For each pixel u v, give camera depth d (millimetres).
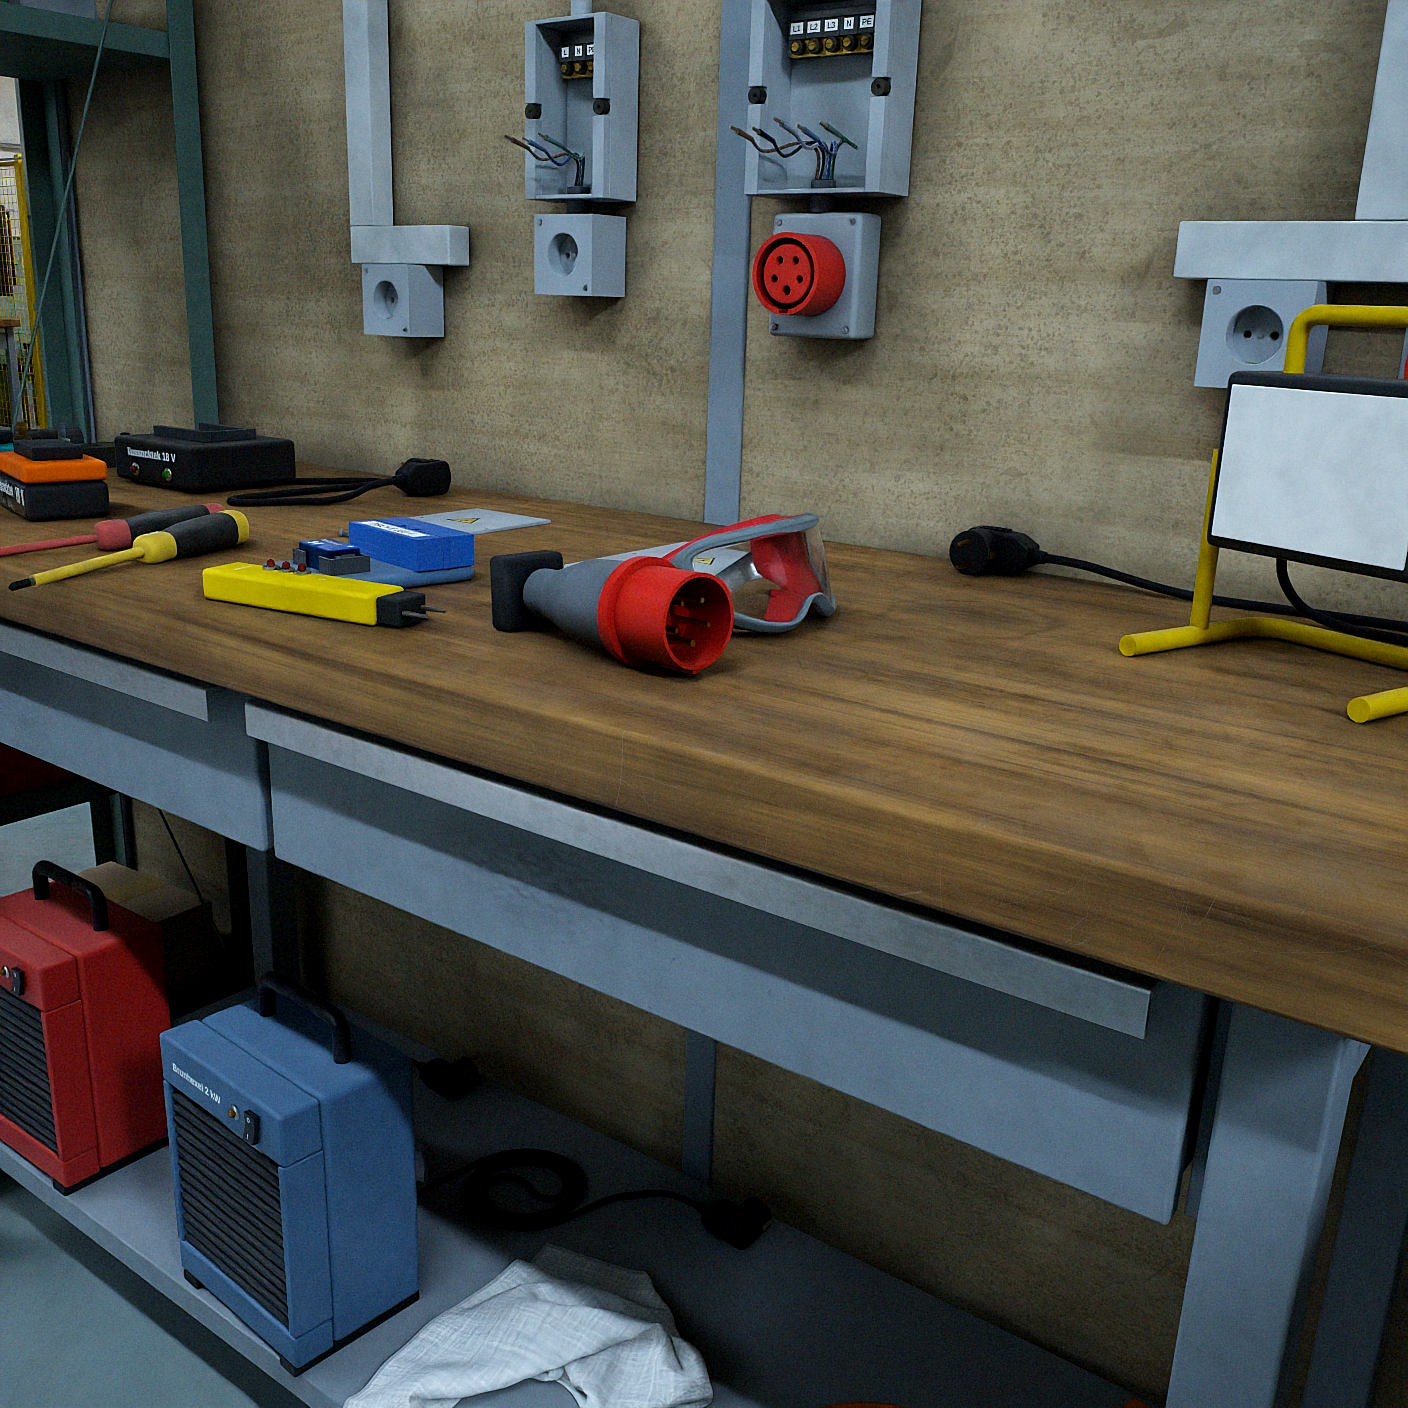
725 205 1263
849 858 625
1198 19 993
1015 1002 636
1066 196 1078
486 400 1504
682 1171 1572
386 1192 1242
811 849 637
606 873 781
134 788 1079
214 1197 1255
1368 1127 1011
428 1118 1605
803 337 1248
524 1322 1241
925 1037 671
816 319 1188
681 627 821
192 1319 1525
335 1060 1215
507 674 789
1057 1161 641
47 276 1571
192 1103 1252
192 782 1025
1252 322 981
